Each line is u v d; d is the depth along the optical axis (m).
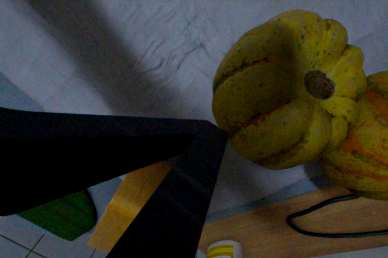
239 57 0.115
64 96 0.234
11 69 0.222
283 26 0.107
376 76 0.145
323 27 0.111
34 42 0.199
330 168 0.171
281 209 0.334
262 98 0.107
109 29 0.181
